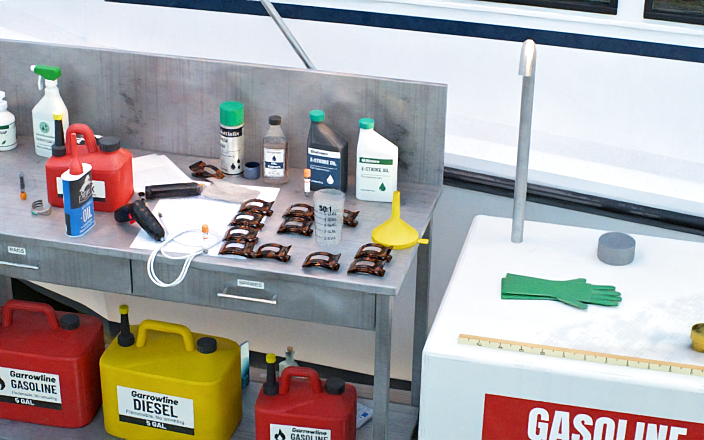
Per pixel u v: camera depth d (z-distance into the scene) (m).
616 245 3.953
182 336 4.223
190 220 3.971
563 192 4.554
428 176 4.176
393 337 5.069
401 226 3.868
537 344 3.575
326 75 4.111
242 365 4.516
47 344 4.272
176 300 3.880
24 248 3.924
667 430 3.524
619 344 3.612
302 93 4.153
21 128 4.426
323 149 4.067
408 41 4.731
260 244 3.863
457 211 4.713
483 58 4.696
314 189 4.132
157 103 4.277
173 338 4.309
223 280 3.817
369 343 5.112
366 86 4.098
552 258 3.989
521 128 3.907
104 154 3.978
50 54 4.288
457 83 4.756
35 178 4.181
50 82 4.202
